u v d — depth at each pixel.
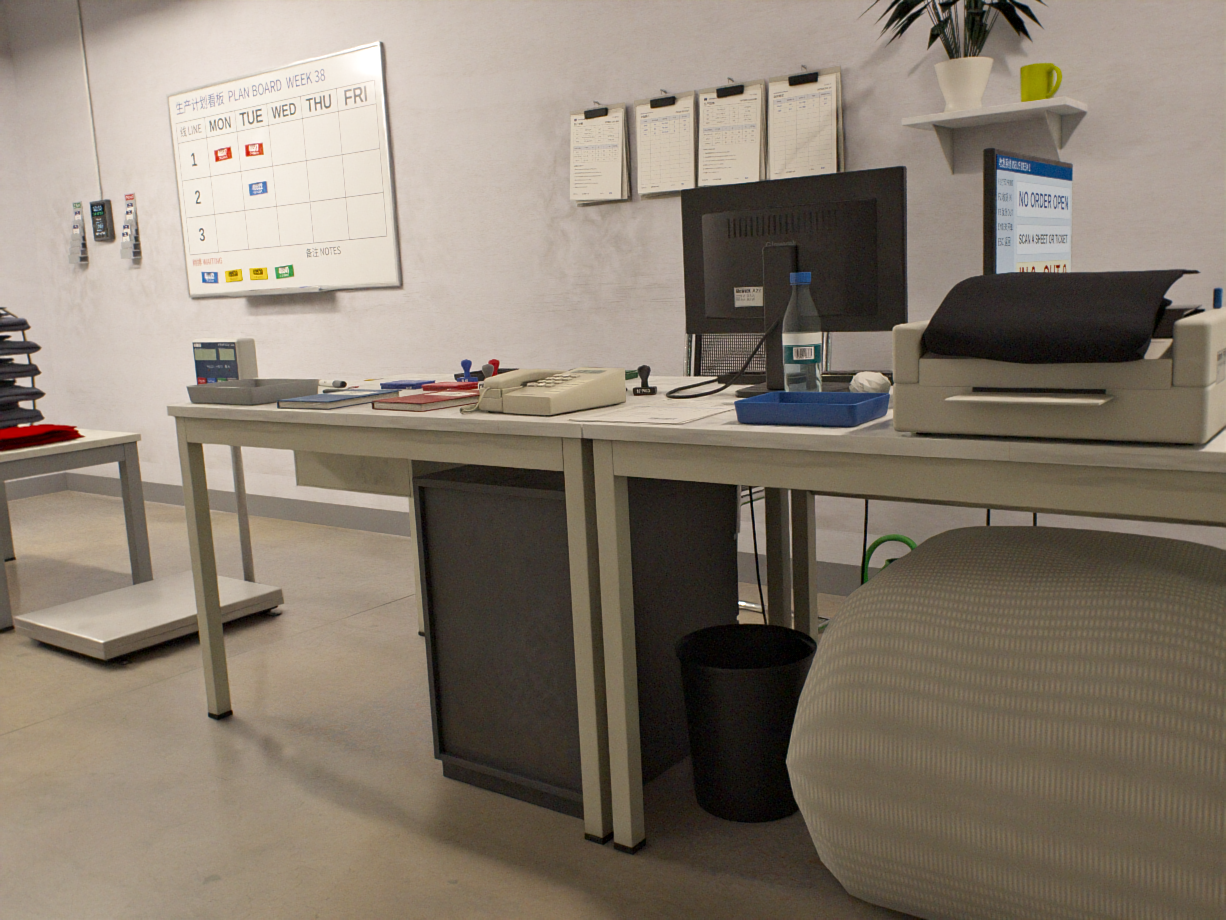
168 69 4.949
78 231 5.558
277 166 4.590
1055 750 1.458
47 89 5.565
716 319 2.145
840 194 1.955
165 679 2.931
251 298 4.855
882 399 1.679
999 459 1.420
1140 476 1.332
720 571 2.342
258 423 2.351
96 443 3.639
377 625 3.310
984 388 1.418
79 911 1.825
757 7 3.232
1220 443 1.319
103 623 3.195
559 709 2.040
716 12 3.312
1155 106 2.665
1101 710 1.425
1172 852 1.387
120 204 5.342
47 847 2.048
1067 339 1.322
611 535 1.830
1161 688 1.389
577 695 1.932
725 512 2.346
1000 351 1.371
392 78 4.143
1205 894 1.378
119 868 1.958
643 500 2.097
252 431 2.368
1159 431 1.305
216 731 2.559
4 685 2.949
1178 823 1.379
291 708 2.678
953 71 2.756
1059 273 1.504
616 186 3.591
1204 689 1.364
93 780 2.328
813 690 1.660
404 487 2.525
